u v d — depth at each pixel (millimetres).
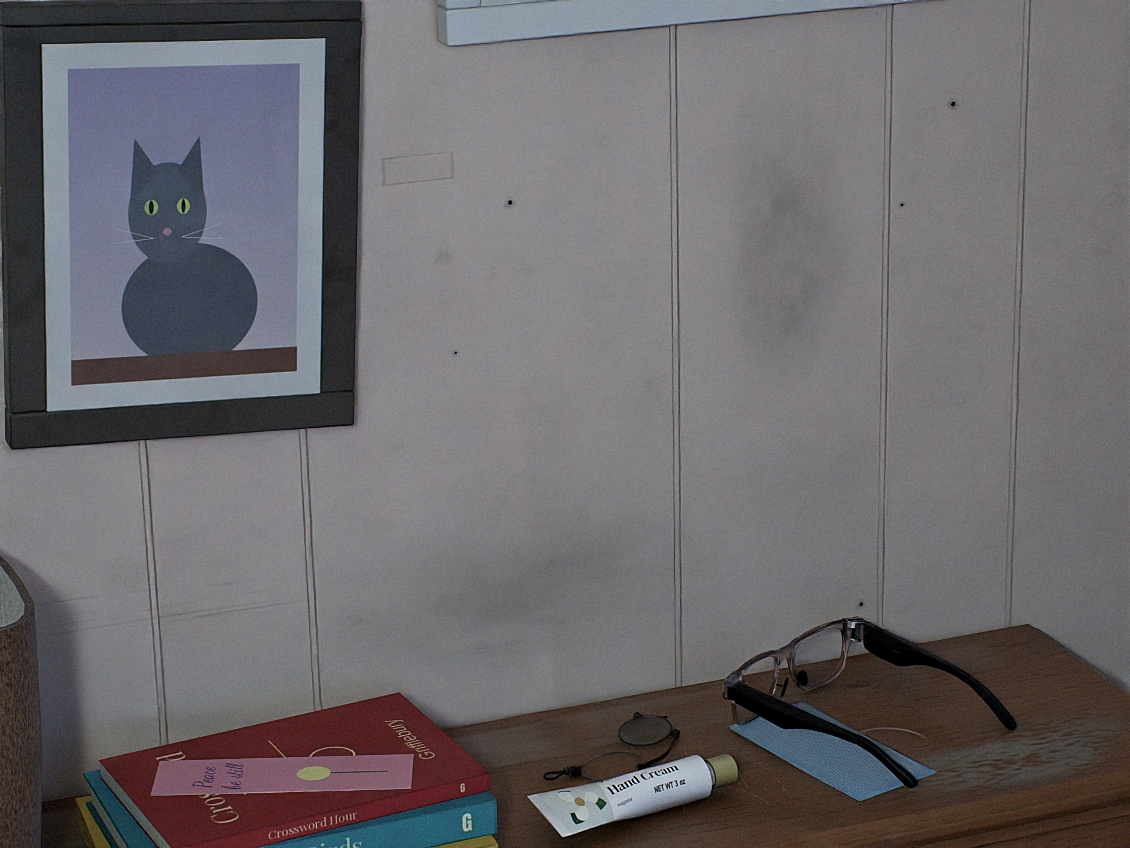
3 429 1674
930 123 1838
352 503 1770
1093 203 1901
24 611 1544
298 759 1671
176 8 1616
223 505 1739
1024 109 1861
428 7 1691
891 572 1931
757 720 1827
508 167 1740
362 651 1803
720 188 1797
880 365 1879
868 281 1856
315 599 1781
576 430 1811
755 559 1888
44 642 1723
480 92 1719
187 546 1738
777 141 1802
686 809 1715
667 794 1700
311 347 1706
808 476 1884
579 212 1766
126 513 1717
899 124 1830
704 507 1862
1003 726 1816
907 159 1839
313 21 1648
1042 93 1861
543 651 1851
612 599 1858
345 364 1715
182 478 1724
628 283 1793
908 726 1819
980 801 1718
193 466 1724
